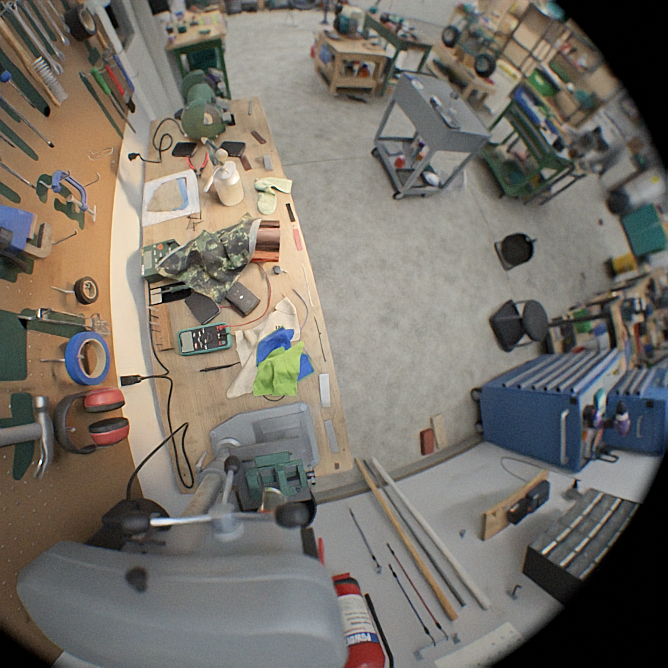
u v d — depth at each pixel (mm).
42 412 260
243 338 788
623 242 1794
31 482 229
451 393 1561
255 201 890
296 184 1923
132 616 94
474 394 1498
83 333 401
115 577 132
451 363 1605
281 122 2090
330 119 2092
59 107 373
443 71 2247
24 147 294
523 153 1806
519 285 1705
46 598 86
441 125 1047
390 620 406
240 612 106
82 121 475
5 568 112
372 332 1673
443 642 243
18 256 304
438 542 646
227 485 299
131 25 895
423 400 1563
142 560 163
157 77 1441
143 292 857
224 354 784
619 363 630
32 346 317
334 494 1379
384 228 1828
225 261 766
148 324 810
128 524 185
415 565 622
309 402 748
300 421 703
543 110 1810
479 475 1019
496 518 587
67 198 408
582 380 682
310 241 1816
